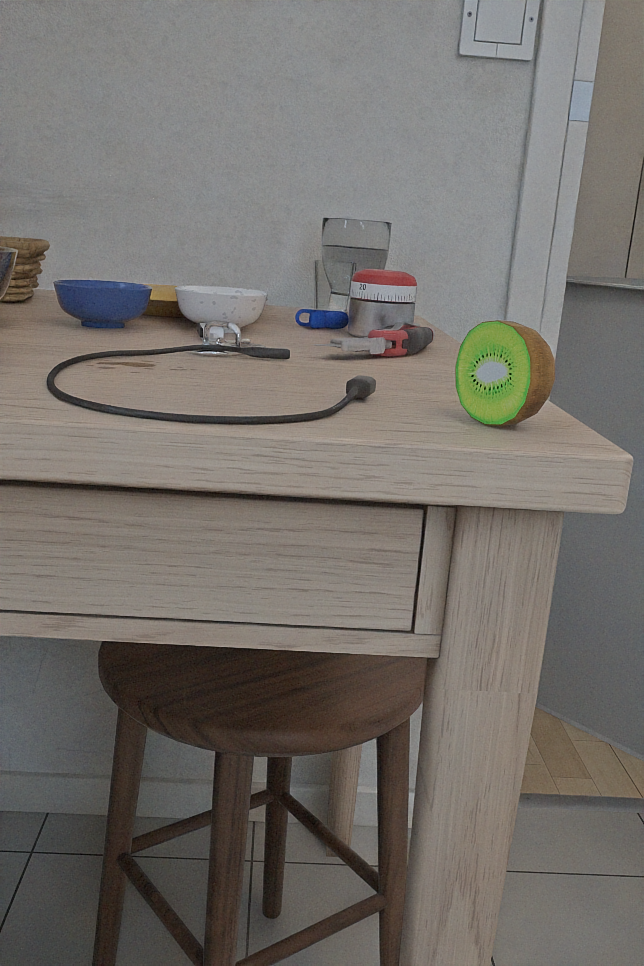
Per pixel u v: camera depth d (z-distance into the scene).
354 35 1.078
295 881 1.227
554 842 1.347
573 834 1.369
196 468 0.432
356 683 0.830
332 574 0.489
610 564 1.596
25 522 0.476
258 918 1.157
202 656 0.860
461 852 0.523
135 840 0.986
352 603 0.493
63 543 0.479
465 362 0.494
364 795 1.337
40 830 1.291
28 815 1.321
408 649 0.504
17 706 1.297
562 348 1.614
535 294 1.151
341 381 0.595
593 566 1.622
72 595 0.487
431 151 1.115
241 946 1.110
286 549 0.484
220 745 0.743
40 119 1.092
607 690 1.632
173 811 1.334
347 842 1.275
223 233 1.133
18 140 1.097
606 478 0.439
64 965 1.062
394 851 0.912
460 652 0.488
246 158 1.111
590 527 1.617
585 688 1.666
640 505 1.539
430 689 0.529
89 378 0.539
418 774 0.557
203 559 0.484
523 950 1.136
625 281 2.073
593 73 1.085
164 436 0.427
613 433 1.560
